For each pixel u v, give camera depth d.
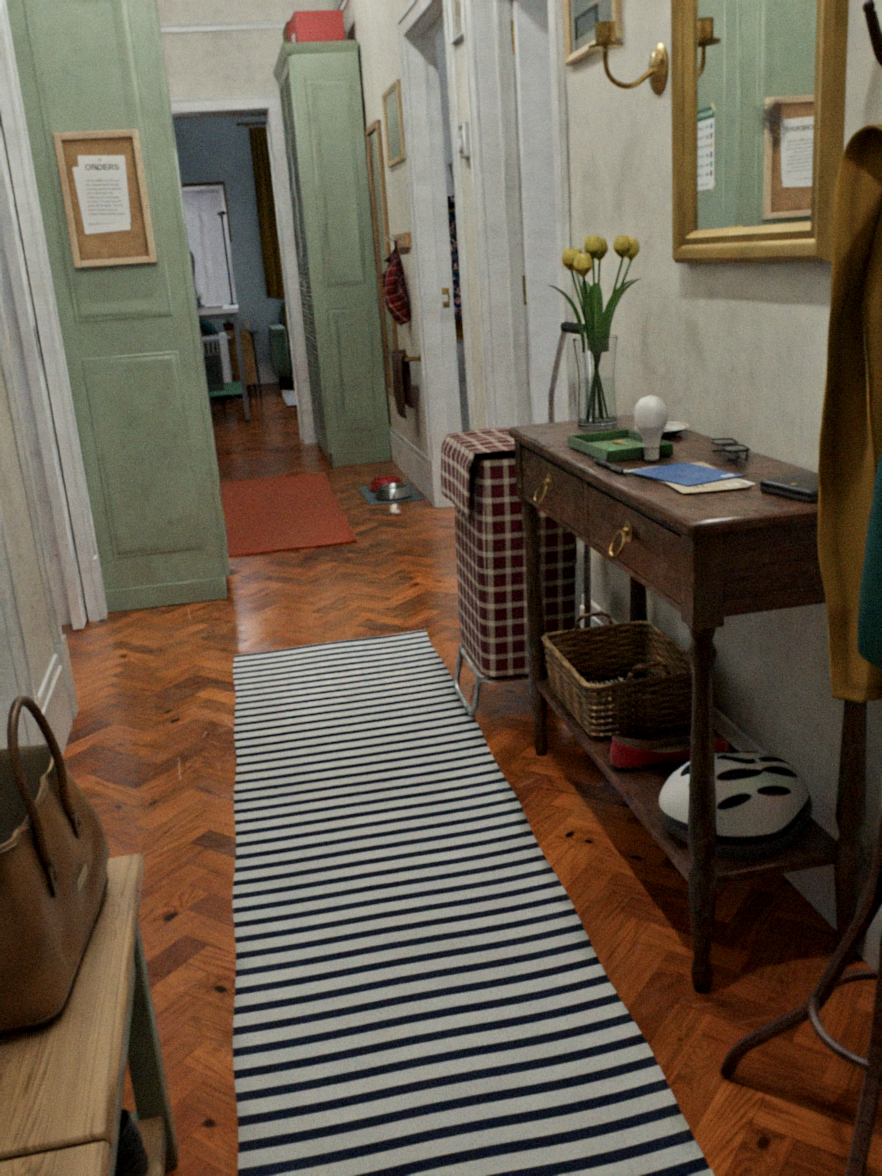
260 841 2.340
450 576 4.196
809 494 1.584
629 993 1.804
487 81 3.654
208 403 4.313
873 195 1.177
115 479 3.923
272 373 11.507
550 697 2.500
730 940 1.921
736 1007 1.754
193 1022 1.810
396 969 1.893
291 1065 1.680
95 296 3.743
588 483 2.004
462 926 1.998
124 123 3.615
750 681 2.180
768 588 1.611
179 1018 1.822
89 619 3.956
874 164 1.175
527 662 2.800
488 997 1.803
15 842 1.067
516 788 2.515
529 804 2.439
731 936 1.931
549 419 2.956
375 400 6.528
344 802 2.488
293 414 9.015
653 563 1.723
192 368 3.873
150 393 3.867
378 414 6.557
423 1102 1.592
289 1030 1.757
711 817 1.690
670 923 1.980
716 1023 1.721
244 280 11.213
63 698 2.969
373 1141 1.525
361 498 5.673
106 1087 1.012
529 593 2.543
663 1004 1.773
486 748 2.700
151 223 3.710
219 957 1.976
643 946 1.921
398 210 5.455
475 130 3.706
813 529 1.599
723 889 2.071
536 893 2.080
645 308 2.474
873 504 1.169
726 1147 1.487
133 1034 1.442
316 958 1.933
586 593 2.789
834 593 1.308
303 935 2.002
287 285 7.217
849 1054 1.374
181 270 3.777
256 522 5.259
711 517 1.551
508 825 2.332
